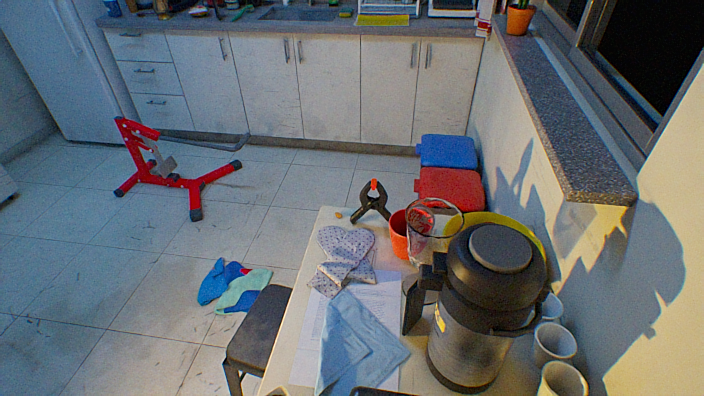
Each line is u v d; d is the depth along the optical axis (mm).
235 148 2142
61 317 1704
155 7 2200
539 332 724
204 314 1700
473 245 536
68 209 2283
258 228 2120
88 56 2351
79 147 2834
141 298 1774
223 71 2396
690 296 466
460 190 1563
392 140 2513
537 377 717
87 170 2598
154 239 2071
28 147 2833
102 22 2297
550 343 740
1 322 1691
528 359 745
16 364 1539
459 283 535
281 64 2301
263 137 2756
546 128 748
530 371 726
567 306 790
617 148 686
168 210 2255
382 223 1051
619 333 603
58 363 1538
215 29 2207
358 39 2129
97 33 2389
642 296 555
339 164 2586
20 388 1464
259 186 2416
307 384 716
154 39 2334
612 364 614
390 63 2185
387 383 714
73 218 2219
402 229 983
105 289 1818
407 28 2027
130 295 1788
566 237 825
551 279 883
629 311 582
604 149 686
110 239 2079
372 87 2298
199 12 2247
